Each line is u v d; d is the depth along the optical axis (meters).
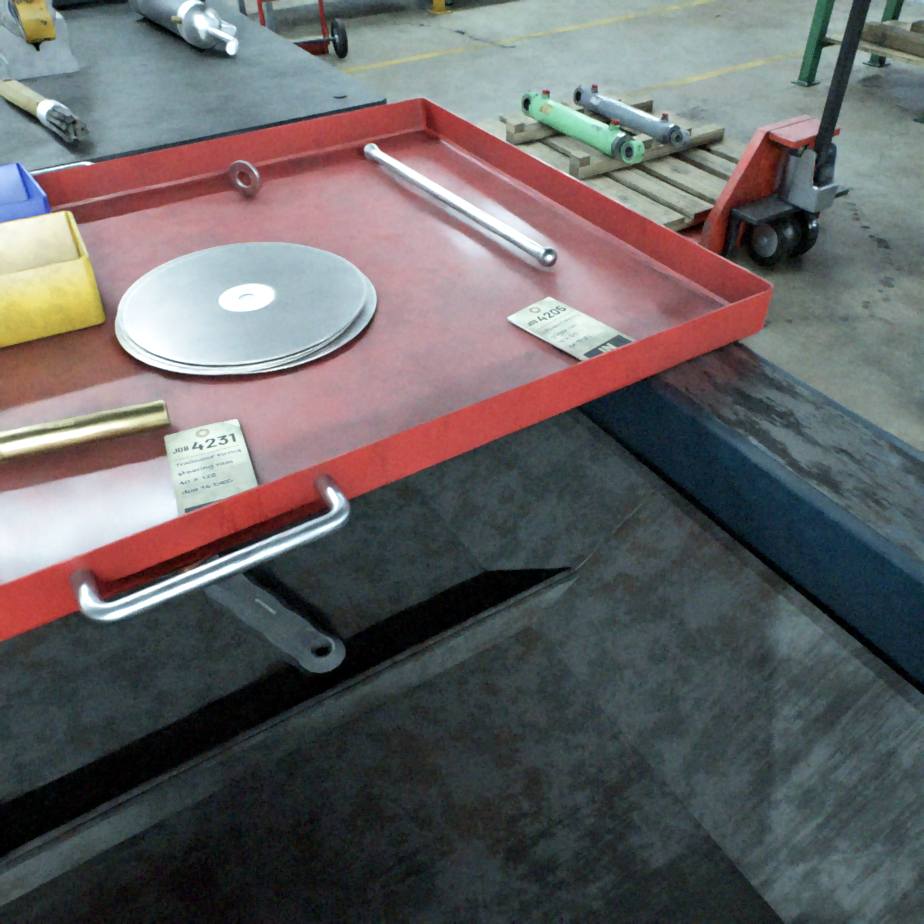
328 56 4.801
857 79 4.282
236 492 0.518
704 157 3.160
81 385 0.618
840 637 0.523
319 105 1.071
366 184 0.897
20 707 0.587
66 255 0.723
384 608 0.648
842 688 0.507
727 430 0.568
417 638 0.625
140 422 0.557
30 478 0.539
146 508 0.515
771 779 0.506
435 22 5.349
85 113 1.057
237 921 0.477
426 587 0.663
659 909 0.478
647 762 0.546
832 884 0.469
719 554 0.582
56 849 0.485
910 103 3.986
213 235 0.807
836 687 0.509
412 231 0.807
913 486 0.522
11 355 0.650
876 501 0.512
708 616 0.567
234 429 0.567
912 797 0.467
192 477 0.530
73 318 0.664
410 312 0.691
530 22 5.306
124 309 0.684
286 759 0.552
